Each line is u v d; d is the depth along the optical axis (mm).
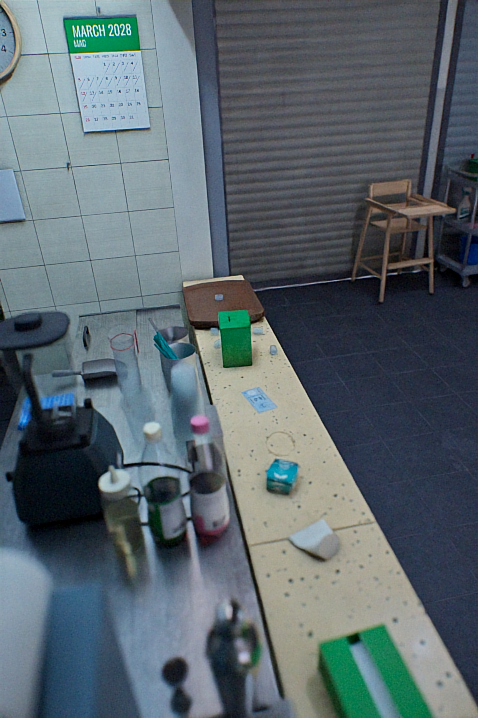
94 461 1079
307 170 4059
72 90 1958
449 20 3732
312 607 953
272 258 4366
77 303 2376
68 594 544
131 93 1988
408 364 3295
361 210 4313
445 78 3926
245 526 1126
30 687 394
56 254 2248
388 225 3878
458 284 4391
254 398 1552
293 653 880
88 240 2245
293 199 4156
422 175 4261
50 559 1049
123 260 2318
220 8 3421
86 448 1070
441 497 2297
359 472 2459
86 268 2304
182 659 776
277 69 3666
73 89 1957
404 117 4003
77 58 1899
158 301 2448
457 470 2441
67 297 2352
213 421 1183
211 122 2168
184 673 780
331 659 800
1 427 2903
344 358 3397
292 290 4441
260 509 1167
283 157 3973
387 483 2387
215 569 1011
